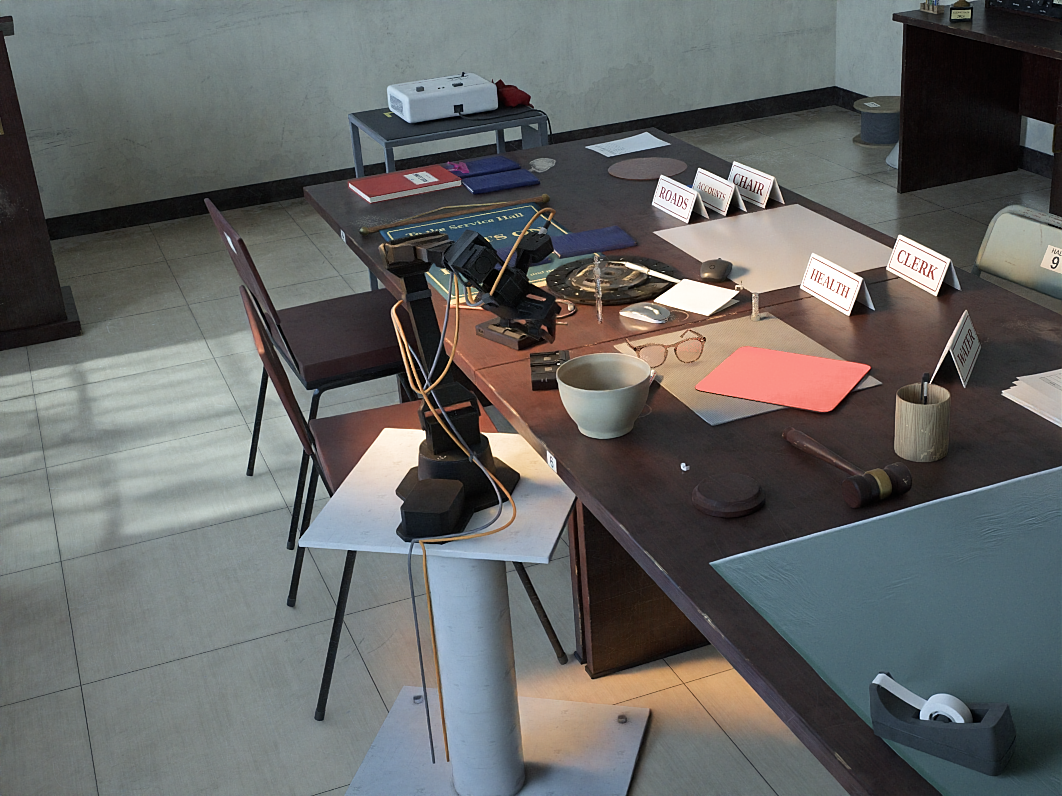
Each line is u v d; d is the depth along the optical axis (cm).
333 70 650.6
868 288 297.7
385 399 448.3
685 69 714.1
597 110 705.0
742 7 712.9
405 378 413.6
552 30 681.4
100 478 412.3
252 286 357.5
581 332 287.3
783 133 707.1
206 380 473.2
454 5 659.8
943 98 592.9
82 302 553.8
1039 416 238.1
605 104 705.4
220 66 631.9
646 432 243.6
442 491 237.1
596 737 286.1
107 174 631.5
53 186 625.1
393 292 324.2
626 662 307.8
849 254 317.2
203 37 624.8
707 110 726.2
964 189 601.8
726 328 282.6
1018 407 241.8
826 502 217.0
